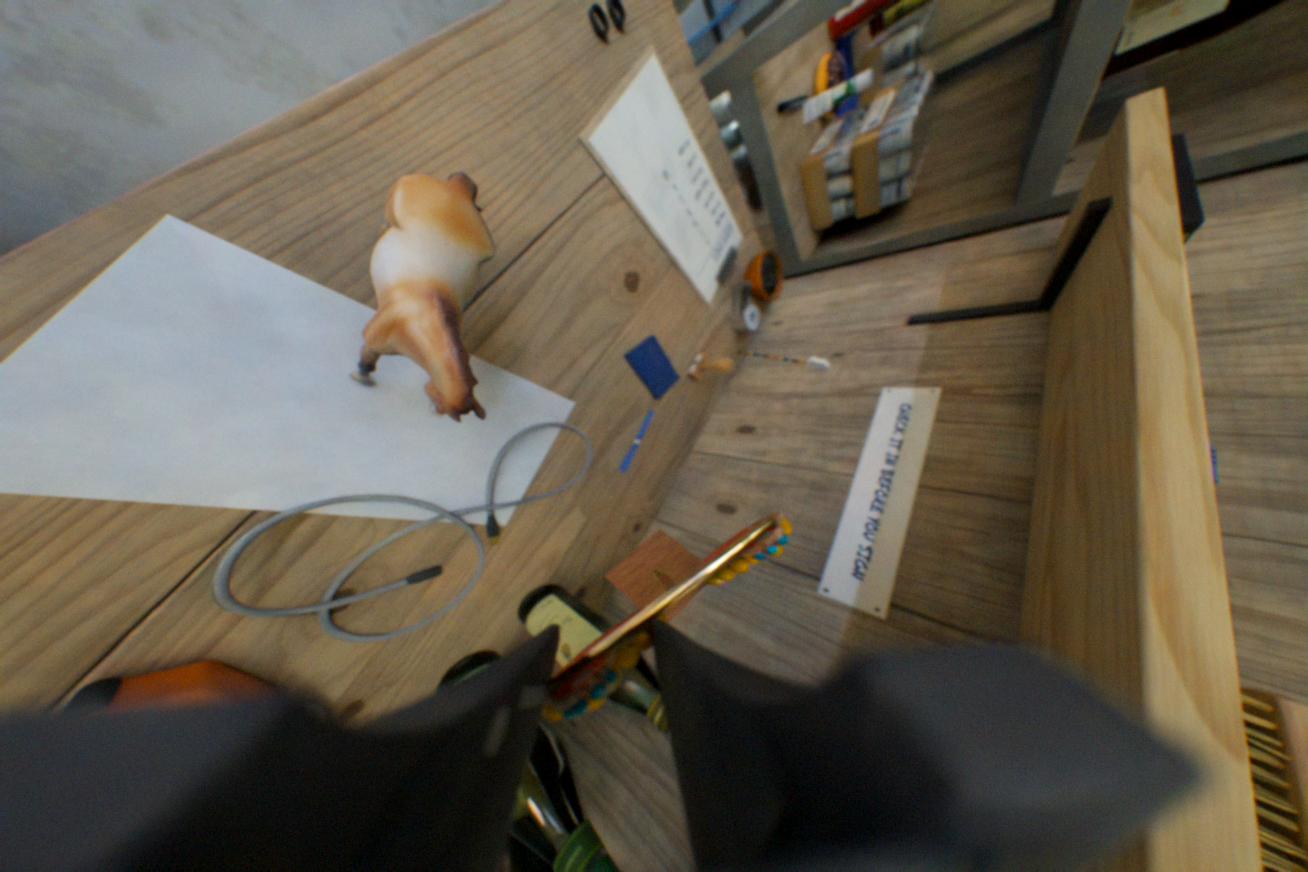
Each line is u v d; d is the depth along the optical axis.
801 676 0.350
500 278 0.304
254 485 0.213
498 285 0.303
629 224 0.404
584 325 0.382
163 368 0.180
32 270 0.151
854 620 0.355
